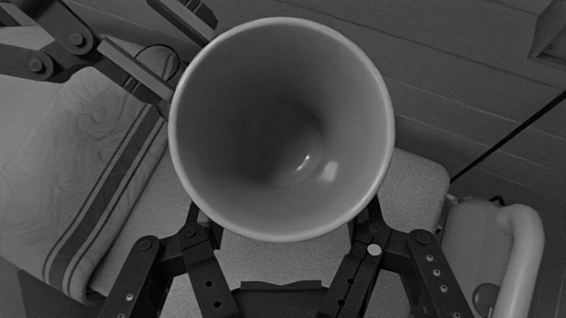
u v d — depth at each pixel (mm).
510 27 372
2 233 528
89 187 554
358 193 135
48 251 513
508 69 425
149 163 559
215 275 132
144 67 150
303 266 498
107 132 585
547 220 744
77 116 600
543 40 308
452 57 448
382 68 528
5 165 583
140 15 692
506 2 349
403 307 472
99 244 517
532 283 359
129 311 128
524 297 354
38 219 537
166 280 159
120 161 564
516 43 387
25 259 518
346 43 132
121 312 128
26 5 132
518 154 575
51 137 589
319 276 492
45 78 141
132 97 605
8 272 1404
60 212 543
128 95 606
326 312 119
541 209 711
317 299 129
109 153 571
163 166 563
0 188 561
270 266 501
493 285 415
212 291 127
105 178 556
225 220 131
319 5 466
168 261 152
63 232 527
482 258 432
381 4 420
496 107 496
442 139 636
